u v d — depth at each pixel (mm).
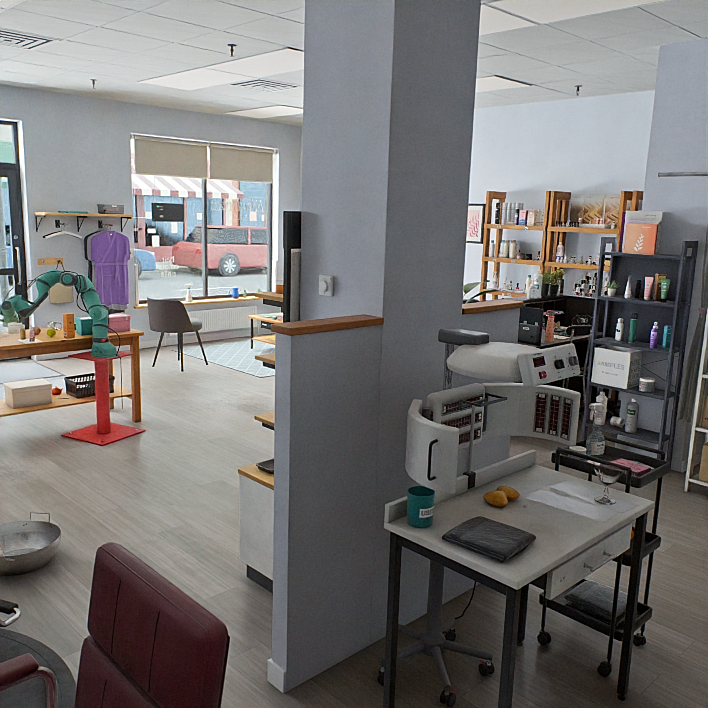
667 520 4361
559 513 2440
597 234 7233
